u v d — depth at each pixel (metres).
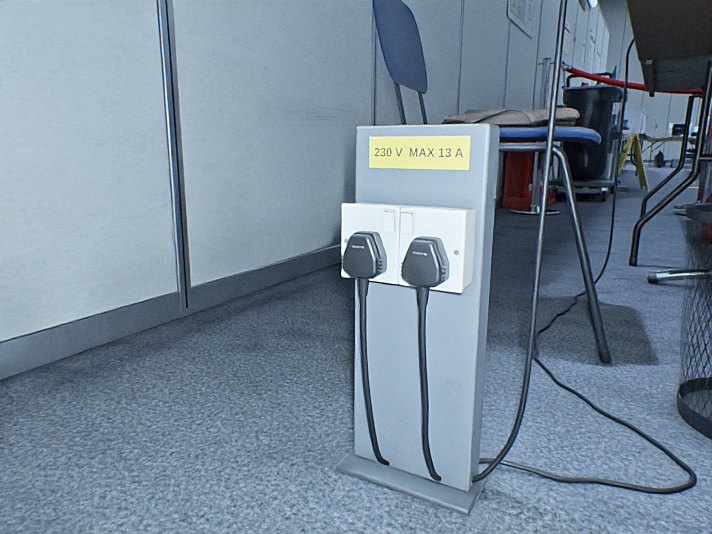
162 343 1.136
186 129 1.263
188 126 1.268
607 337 1.194
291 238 1.685
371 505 0.623
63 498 0.636
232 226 1.439
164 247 1.244
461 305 0.593
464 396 0.612
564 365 1.035
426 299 0.548
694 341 1.175
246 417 0.825
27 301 0.982
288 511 0.612
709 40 1.392
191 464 0.702
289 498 0.635
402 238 0.566
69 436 0.770
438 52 2.594
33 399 0.883
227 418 0.821
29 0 0.931
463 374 0.608
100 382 0.947
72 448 0.740
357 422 0.695
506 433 0.784
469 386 0.607
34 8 0.940
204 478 0.673
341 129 1.879
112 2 1.066
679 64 2.062
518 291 1.579
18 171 0.944
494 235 2.629
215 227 1.383
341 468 0.684
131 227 1.159
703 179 3.503
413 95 2.391
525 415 0.838
